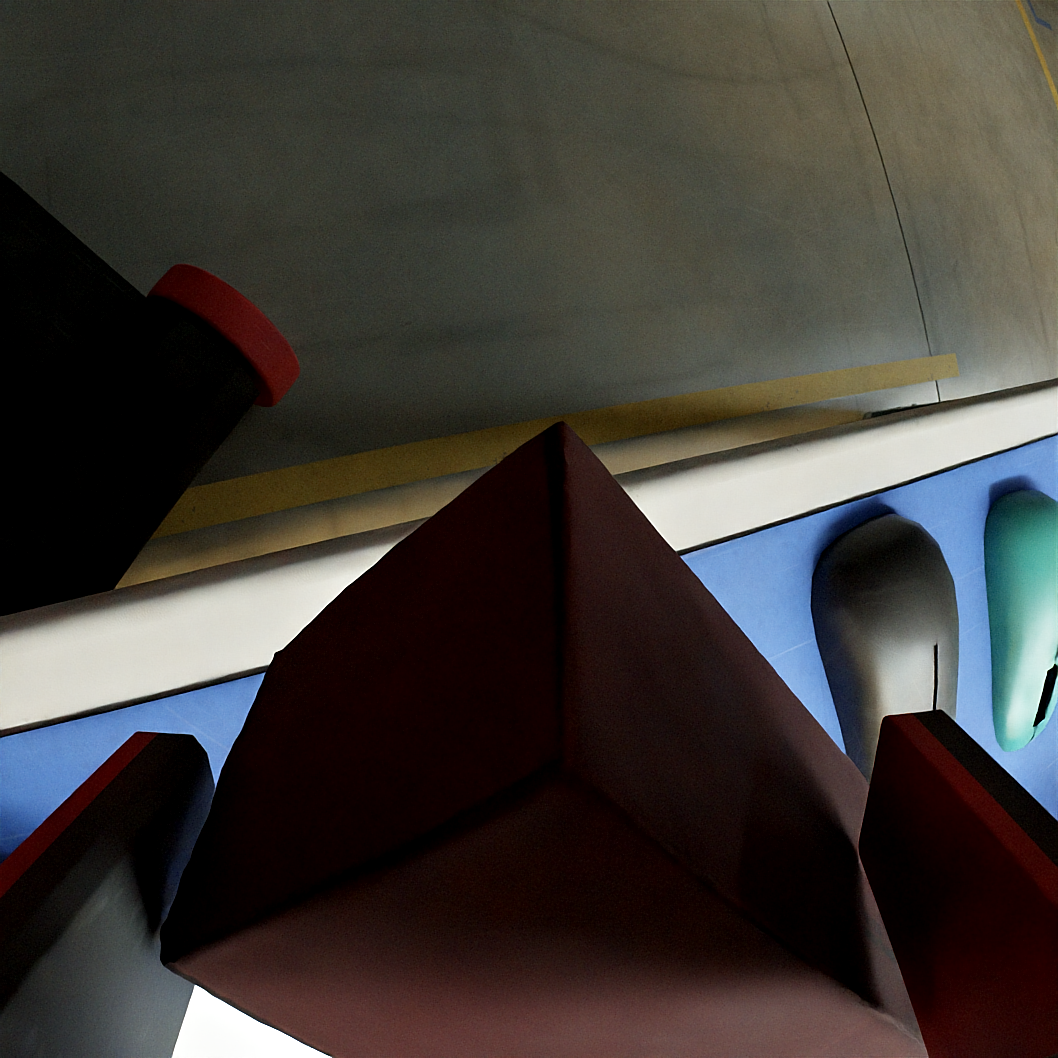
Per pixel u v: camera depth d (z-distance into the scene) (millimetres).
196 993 150
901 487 292
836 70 1568
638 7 1336
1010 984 53
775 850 72
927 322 1643
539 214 1232
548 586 69
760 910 61
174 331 801
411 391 1138
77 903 58
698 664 84
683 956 62
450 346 1165
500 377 1197
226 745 187
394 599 91
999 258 1810
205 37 1005
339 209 1096
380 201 1122
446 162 1167
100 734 174
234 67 1026
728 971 64
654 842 55
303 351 1074
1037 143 1991
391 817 61
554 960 62
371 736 72
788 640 263
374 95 1118
